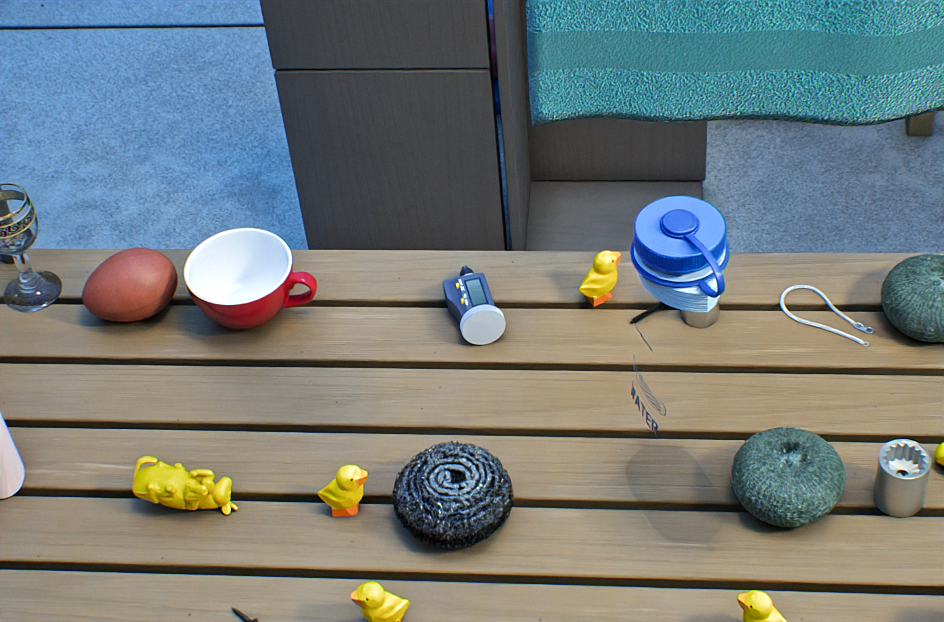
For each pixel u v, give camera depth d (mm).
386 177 2389
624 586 1215
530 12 1220
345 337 1388
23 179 2795
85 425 1353
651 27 1223
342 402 1340
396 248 2488
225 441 1321
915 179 2629
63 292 1450
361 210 2439
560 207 2585
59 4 3131
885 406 1294
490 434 1317
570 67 1254
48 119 2899
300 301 1389
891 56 1221
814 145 2701
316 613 1205
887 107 1258
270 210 2695
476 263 1435
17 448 1333
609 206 2578
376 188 2405
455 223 2441
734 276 1401
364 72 2258
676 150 2556
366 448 1305
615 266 1371
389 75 2256
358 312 1407
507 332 1378
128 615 1216
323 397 1345
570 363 1351
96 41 3042
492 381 1343
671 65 1244
